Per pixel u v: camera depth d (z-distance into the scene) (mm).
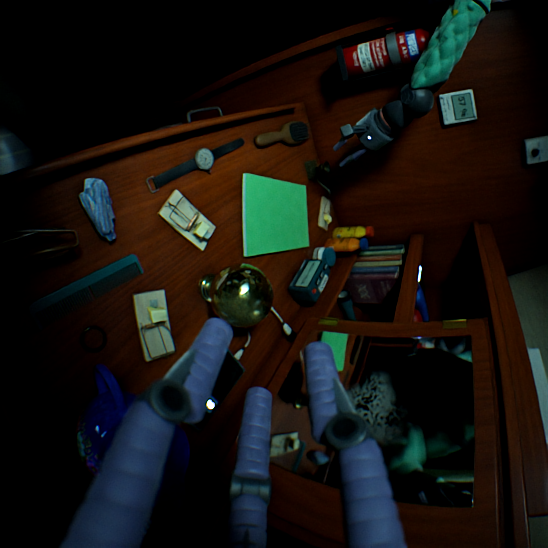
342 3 2400
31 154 317
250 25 1577
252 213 458
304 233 621
